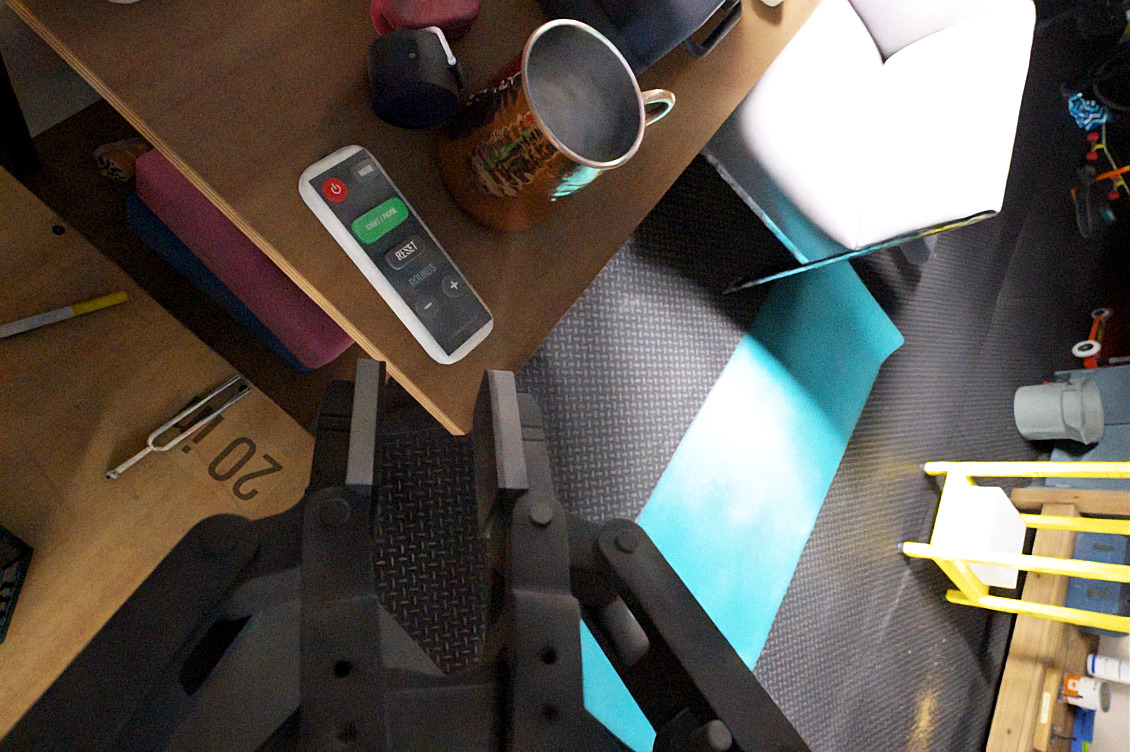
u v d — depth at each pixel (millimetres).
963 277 2752
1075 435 2720
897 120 1410
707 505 1697
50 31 289
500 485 131
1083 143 3920
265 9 344
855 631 2030
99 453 481
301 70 352
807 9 659
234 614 114
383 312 364
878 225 1415
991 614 2575
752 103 1278
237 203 326
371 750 88
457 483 1298
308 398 704
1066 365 3354
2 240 462
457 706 100
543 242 434
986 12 1451
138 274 625
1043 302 3259
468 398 389
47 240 477
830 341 2103
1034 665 2270
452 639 1257
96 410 483
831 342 2105
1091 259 3774
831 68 1354
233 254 539
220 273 574
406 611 1210
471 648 1278
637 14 415
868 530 2132
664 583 125
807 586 1914
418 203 384
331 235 352
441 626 1247
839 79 1370
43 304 471
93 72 296
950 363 2598
